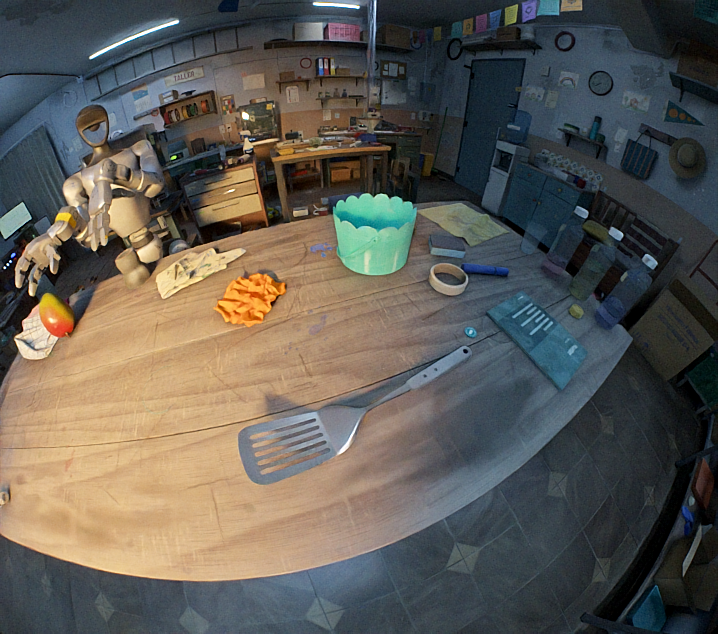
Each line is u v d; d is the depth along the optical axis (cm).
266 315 43.1
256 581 47.9
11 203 107.6
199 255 56.9
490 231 68.1
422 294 47.0
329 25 165.8
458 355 35.0
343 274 51.4
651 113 62.6
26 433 16.6
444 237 58.3
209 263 54.7
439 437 27.5
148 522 16.3
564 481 67.6
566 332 38.1
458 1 109.7
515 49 144.7
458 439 27.1
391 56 231.9
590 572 31.9
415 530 19.5
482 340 38.7
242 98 222.2
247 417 29.4
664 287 94.4
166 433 26.0
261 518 20.1
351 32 179.2
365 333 40.2
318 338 39.5
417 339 39.2
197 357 36.0
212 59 167.6
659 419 70.5
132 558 11.8
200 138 227.3
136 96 153.4
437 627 34.2
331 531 19.6
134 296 47.7
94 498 15.6
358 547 18.3
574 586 30.5
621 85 73.0
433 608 40.7
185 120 205.8
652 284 115.7
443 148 348.7
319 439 27.3
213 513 19.5
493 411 29.4
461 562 53.2
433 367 33.3
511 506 66.0
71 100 99.8
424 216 73.6
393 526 20.0
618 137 103.3
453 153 331.8
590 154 139.0
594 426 82.4
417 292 47.4
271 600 42.9
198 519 18.6
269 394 32.1
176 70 157.1
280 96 238.7
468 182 327.4
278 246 60.4
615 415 83.1
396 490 23.1
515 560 48.7
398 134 283.7
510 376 33.2
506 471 23.2
